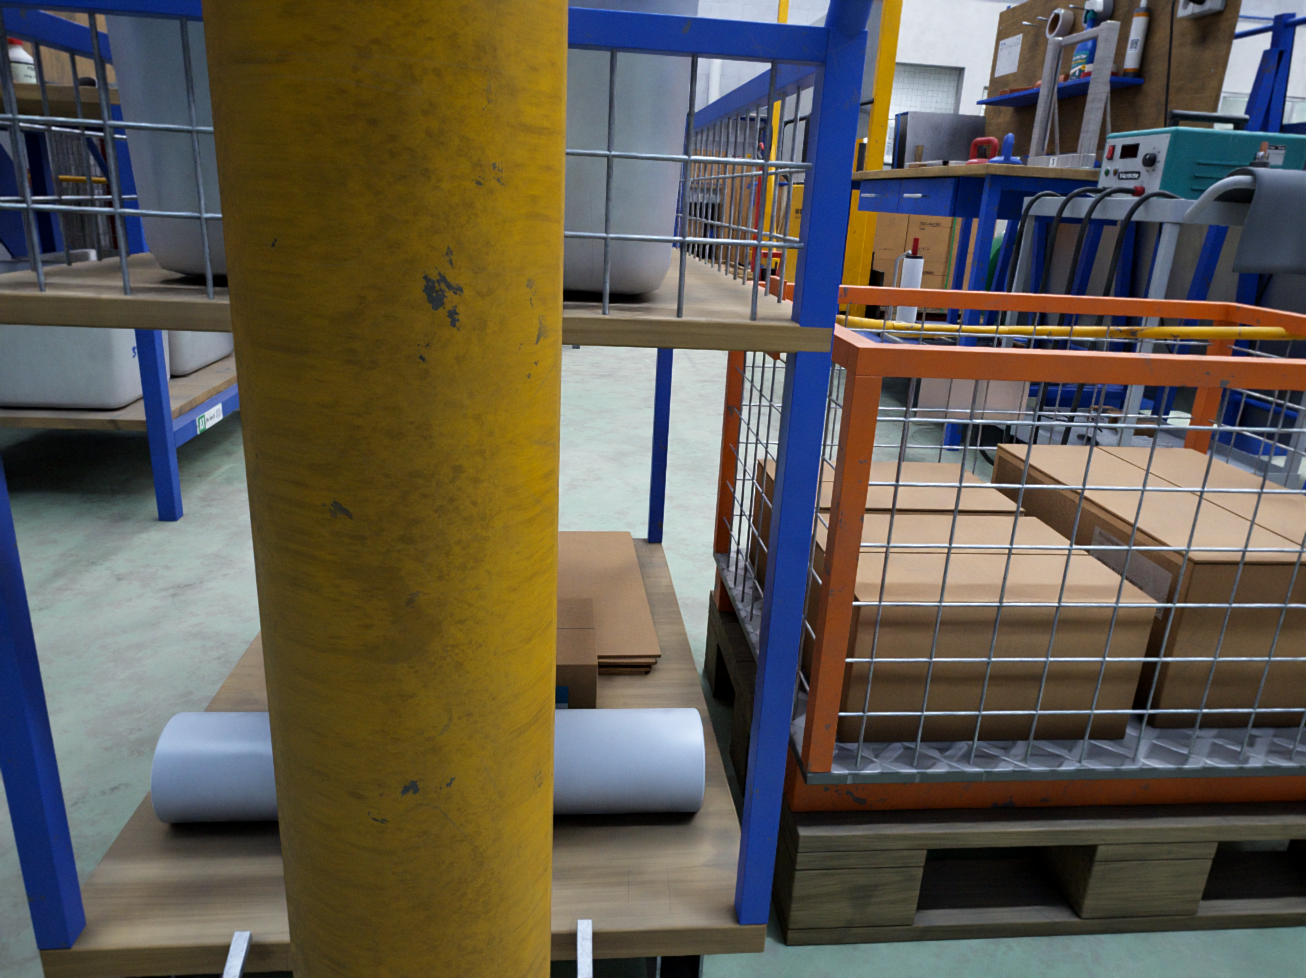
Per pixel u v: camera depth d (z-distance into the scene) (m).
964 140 4.021
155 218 0.610
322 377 0.276
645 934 0.754
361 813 0.325
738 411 1.369
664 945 0.760
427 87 0.254
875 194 3.626
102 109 0.530
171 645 1.505
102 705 1.327
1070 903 1.012
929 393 1.416
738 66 11.072
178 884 0.771
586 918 0.759
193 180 0.599
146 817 0.849
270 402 0.287
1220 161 2.192
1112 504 1.113
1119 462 1.309
